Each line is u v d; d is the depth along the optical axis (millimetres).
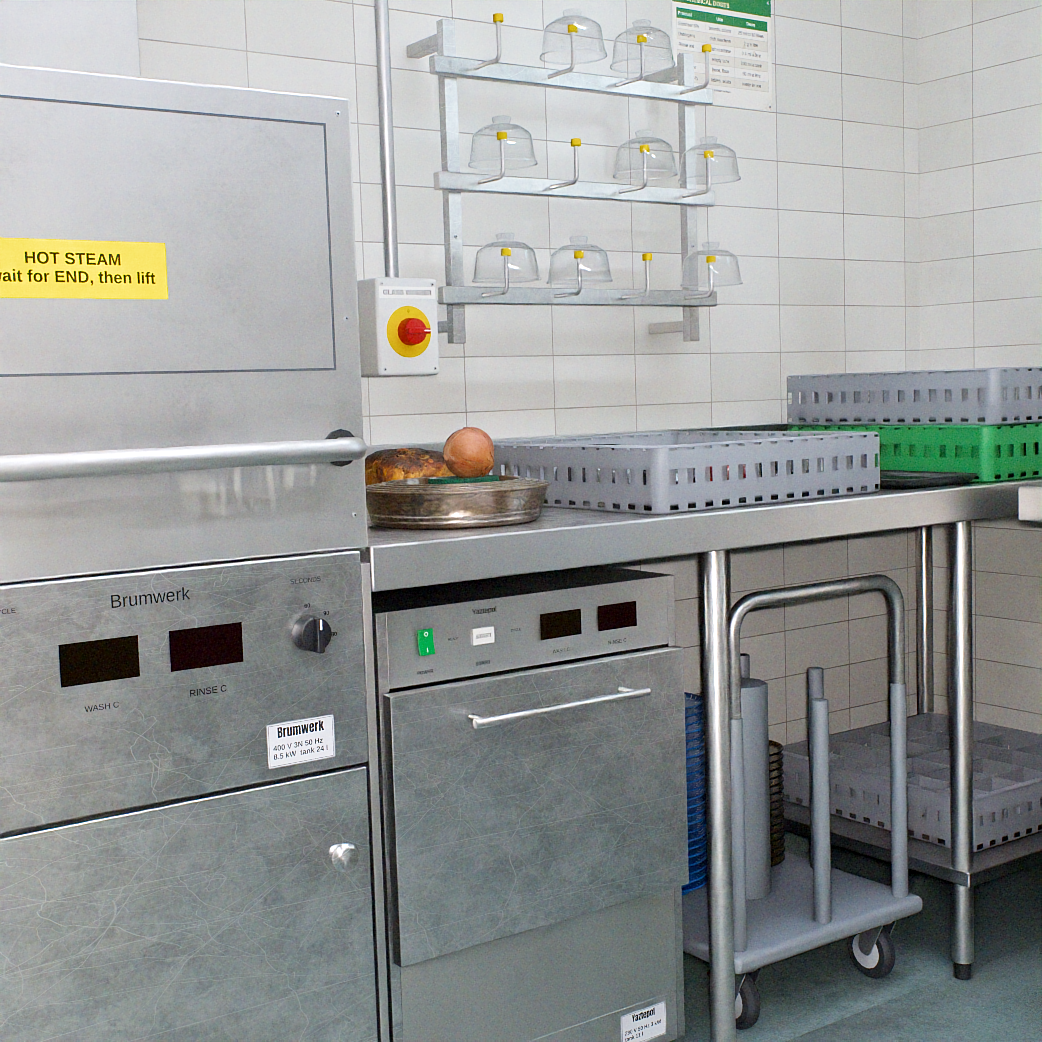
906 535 3364
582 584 2060
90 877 1549
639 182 2855
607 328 2828
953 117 3234
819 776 2366
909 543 3371
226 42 2349
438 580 1800
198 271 1591
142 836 1580
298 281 1661
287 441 1593
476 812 1926
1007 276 3150
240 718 1639
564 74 2561
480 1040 1976
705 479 2168
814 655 3209
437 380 2612
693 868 2549
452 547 1809
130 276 1547
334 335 1690
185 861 1610
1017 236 3122
